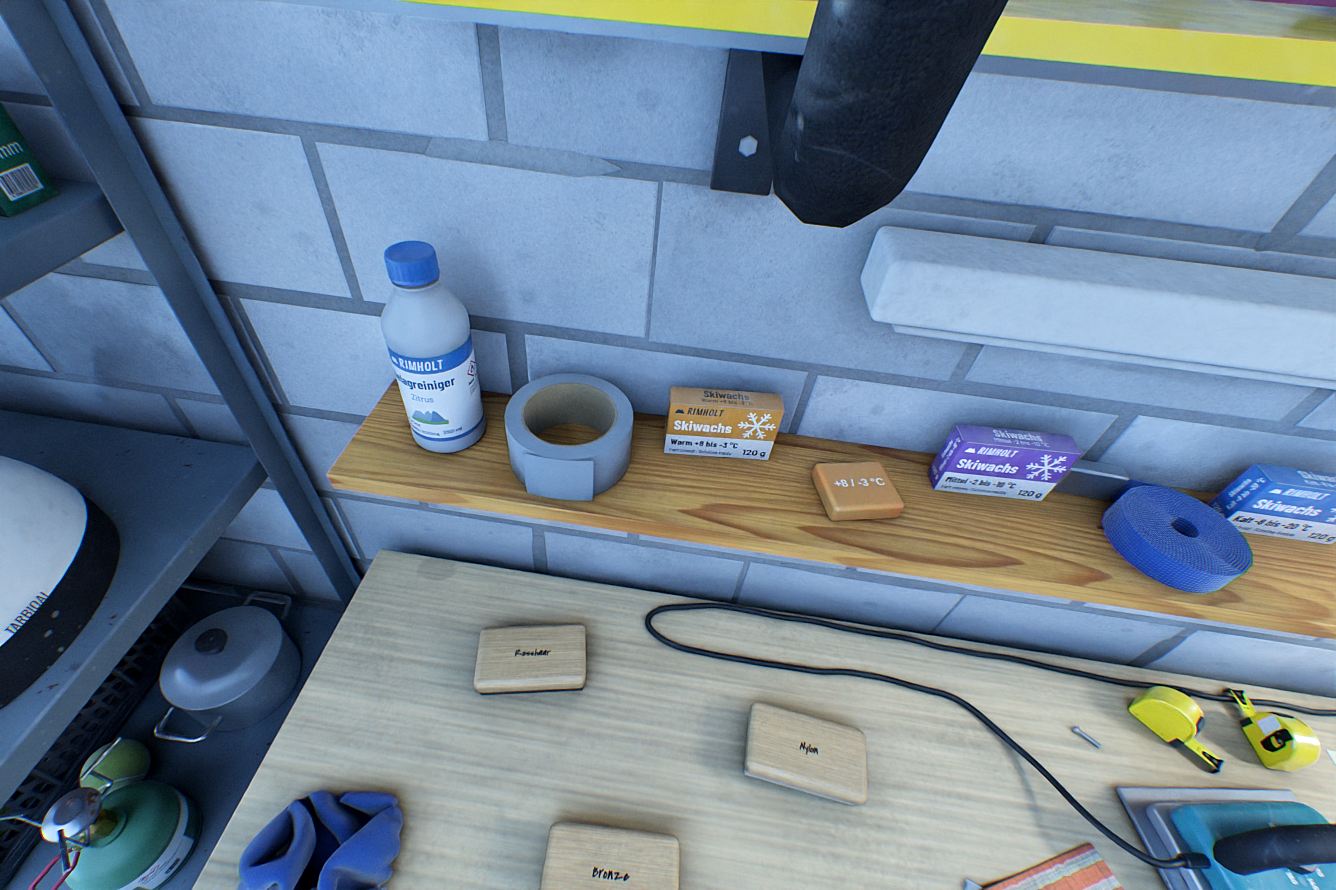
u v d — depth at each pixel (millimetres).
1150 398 464
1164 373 447
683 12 120
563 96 370
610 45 348
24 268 386
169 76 395
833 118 84
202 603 912
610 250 440
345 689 621
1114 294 350
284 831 495
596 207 418
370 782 560
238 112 406
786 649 685
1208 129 336
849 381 493
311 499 705
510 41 353
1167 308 351
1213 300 347
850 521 470
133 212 438
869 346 467
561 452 439
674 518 461
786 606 751
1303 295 358
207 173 441
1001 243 384
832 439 541
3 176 388
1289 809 543
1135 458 508
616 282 458
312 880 503
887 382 489
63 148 443
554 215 427
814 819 562
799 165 94
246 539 824
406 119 394
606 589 727
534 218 430
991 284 356
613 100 368
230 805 724
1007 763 610
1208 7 146
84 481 598
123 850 617
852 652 688
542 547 732
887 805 574
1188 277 366
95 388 638
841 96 81
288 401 610
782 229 411
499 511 473
